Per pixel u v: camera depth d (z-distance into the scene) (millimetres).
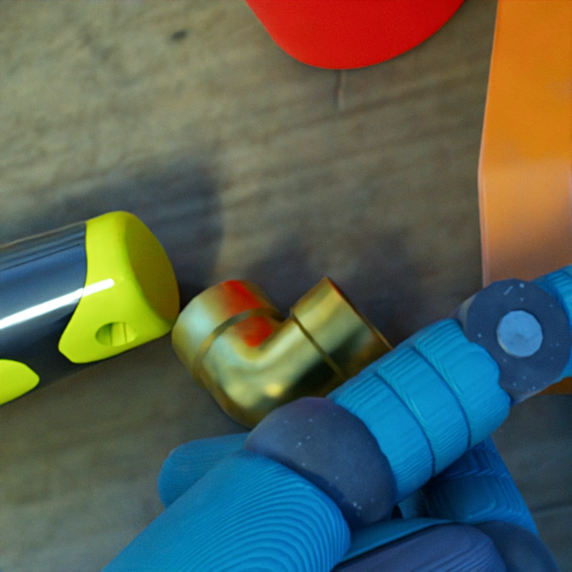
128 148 396
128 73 408
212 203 376
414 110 364
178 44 406
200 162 384
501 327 241
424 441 234
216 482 225
